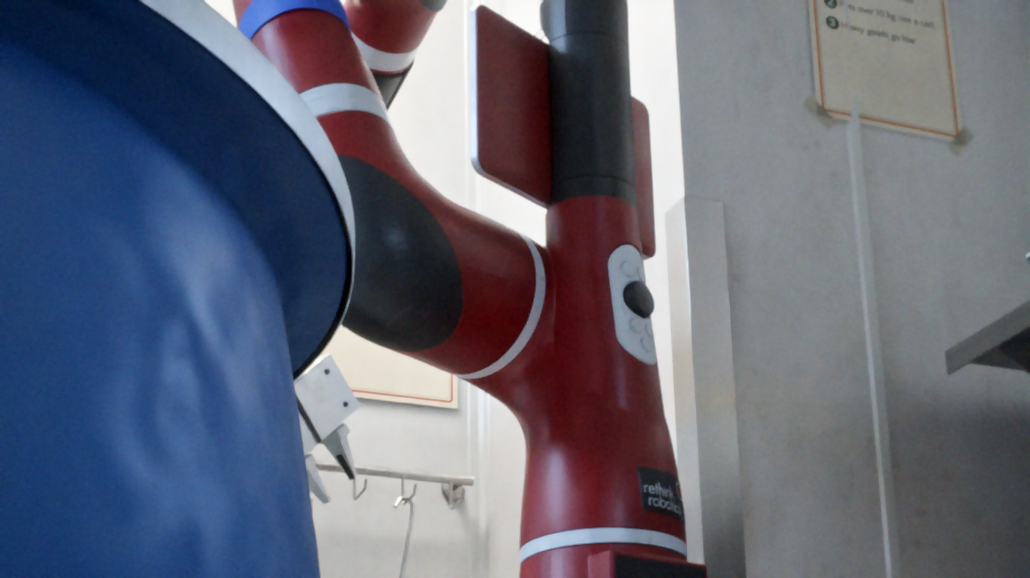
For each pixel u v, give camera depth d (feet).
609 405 5.087
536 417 5.180
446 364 5.251
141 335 1.270
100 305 1.240
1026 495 7.454
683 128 7.473
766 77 7.721
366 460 8.845
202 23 1.345
